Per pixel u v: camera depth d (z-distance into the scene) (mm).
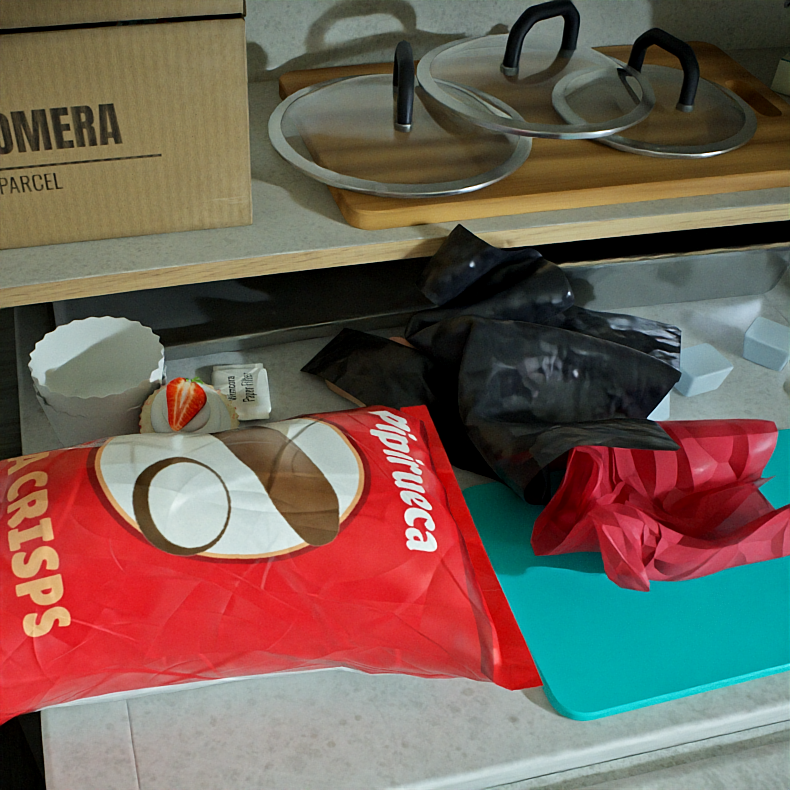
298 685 602
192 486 505
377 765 568
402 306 851
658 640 619
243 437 538
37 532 490
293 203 787
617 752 588
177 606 521
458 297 794
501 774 572
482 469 719
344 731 582
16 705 518
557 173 799
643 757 594
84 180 707
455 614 533
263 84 929
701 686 598
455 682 606
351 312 844
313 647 553
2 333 1089
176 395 653
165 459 511
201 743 574
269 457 529
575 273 811
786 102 903
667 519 651
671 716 593
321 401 771
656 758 594
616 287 834
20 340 813
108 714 585
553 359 708
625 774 587
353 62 940
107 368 749
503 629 557
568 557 662
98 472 502
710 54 969
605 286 831
